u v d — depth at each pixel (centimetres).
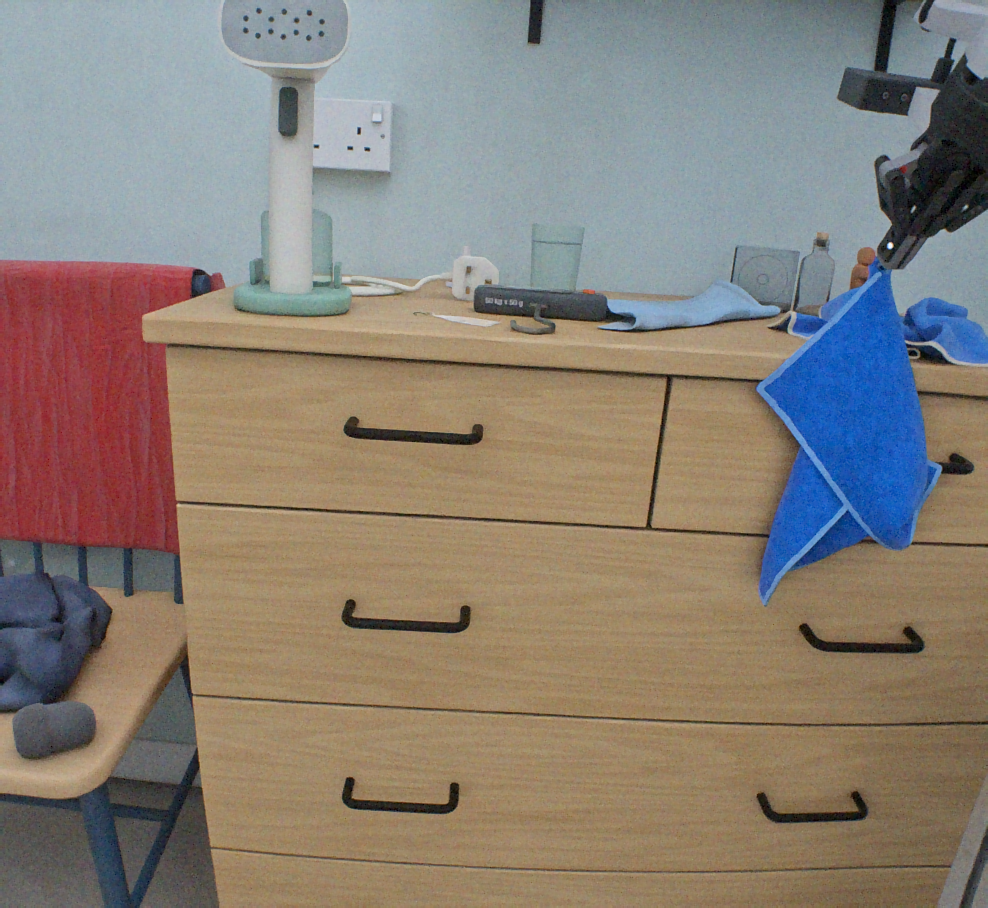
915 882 85.4
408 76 98.2
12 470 104.5
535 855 82.8
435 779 79.3
